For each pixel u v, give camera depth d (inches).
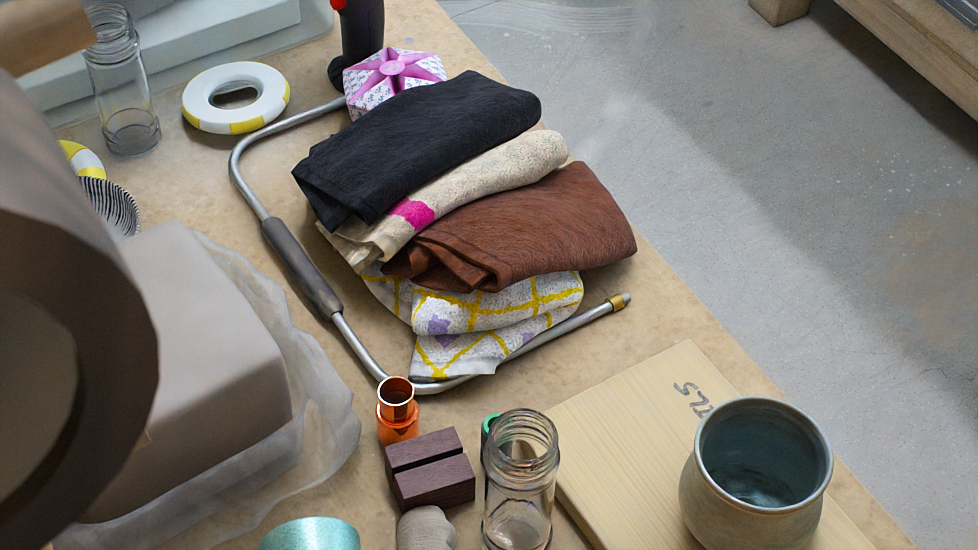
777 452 34.44
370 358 37.81
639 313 39.68
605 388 36.99
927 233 89.91
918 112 97.56
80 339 5.57
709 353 38.76
